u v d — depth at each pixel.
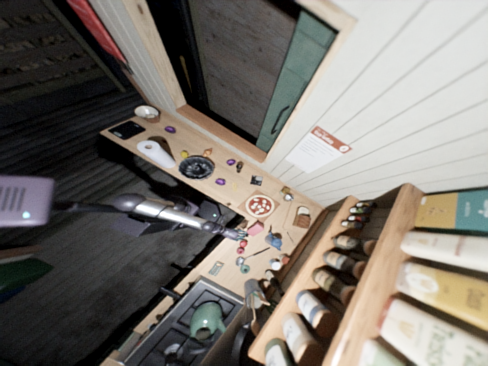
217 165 1.027
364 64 0.294
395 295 0.347
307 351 0.372
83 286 1.294
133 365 0.622
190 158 0.900
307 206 1.086
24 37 1.350
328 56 0.309
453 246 0.312
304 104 0.437
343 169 0.606
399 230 0.413
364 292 0.330
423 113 0.315
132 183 1.645
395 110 0.336
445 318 0.316
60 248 1.332
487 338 0.264
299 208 1.021
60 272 1.285
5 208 0.264
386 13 0.230
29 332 1.141
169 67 0.666
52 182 0.319
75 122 1.693
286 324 0.462
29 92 1.618
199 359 0.679
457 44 0.222
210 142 1.064
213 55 1.019
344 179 0.662
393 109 0.336
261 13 0.696
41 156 1.510
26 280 1.135
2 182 0.269
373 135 0.414
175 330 0.679
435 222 0.396
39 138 1.554
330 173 0.676
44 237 1.329
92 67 1.837
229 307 0.769
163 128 1.010
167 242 1.554
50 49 1.496
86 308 1.257
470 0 0.190
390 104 0.331
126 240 1.471
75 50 1.614
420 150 0.385
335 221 0.668
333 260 0.530
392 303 0.323
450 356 0.221
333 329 0.403
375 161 0.489
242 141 0.908
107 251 1.408
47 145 1.553
